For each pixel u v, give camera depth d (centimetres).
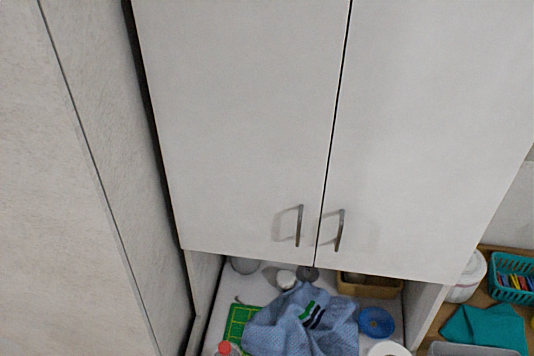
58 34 56.2
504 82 68.9
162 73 77.7
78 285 93.8
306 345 135.1
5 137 66.2
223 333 141.7
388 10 64.1
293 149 84.8
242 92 77.8
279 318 140.0
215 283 155.4
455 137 77.2
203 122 83.8
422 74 70.1
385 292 145.8
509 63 66.7
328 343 138.5
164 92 80.4
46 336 115.3
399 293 151.2
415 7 63.3
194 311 147.0
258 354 132.4
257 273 156.7
